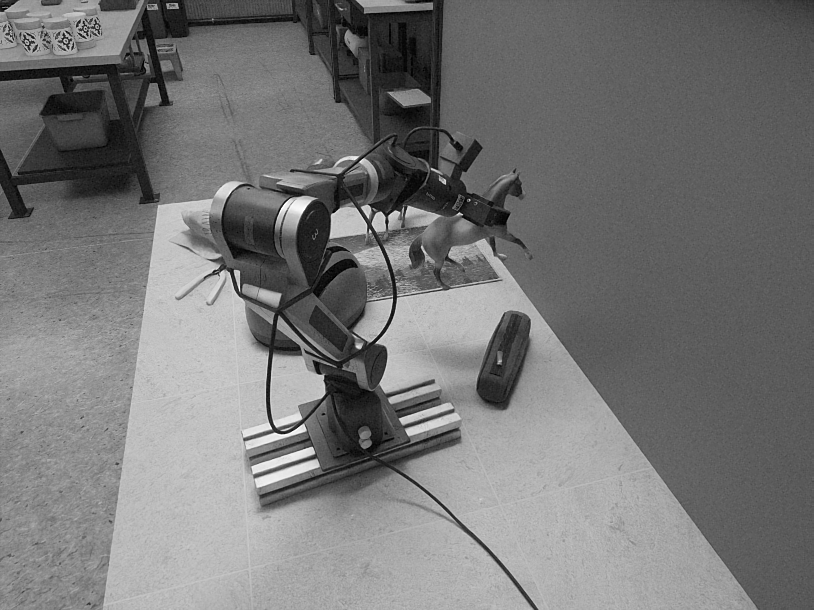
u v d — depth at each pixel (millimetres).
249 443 830
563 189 971
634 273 817
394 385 923
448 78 1424
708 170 653
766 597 671
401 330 1095
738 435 673
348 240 1347
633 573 722
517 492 814
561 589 706
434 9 1382
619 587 708
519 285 1209
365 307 1151
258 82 4880
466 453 868
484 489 818
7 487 1721
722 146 628
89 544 1579
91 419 1932
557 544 753
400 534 763
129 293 2495
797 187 548
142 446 876
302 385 979
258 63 5338
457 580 714
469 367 1016
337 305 1038
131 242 2828
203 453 866
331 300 1029
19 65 2603
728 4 590
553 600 695
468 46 1269
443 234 901
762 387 627
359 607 688
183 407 939
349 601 694
